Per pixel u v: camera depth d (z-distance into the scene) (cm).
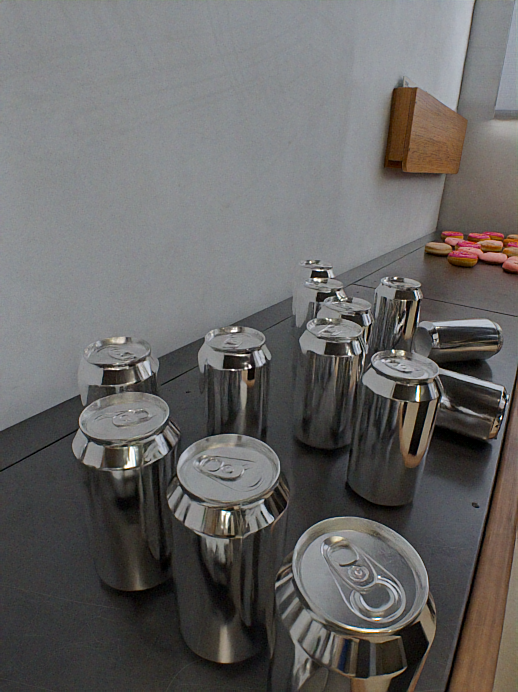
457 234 171.2
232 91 61.6
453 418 44.4
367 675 14.2
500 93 166.7
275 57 67.9
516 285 111.2
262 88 67.2
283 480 22.4
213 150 61.4
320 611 14.8
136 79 47.7
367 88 100.1
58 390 49.6
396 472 34.4
